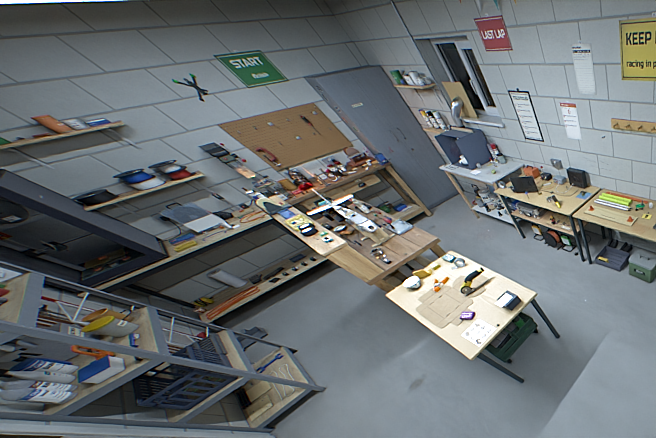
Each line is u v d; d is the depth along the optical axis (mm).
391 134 3373
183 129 2351
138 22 2037
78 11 1862
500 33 1968
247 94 2559
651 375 2032
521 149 2879
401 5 2258
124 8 1980
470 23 2042
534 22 1783
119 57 2027
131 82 2096
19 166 1886
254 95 2594
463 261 1946
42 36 1803
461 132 2900
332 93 2814
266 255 3060
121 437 1347
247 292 2809
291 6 2583
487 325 1576
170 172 2291
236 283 2856
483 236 3525
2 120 1796
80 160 2045
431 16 2183
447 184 4223
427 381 2145
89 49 1933
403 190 4005
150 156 2271
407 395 2076
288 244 3179
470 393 2047
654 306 2489
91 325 1468
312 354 2420
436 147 3878
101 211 2184
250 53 2488
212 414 1799
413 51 2606
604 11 1528
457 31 2161
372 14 2518
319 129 3031
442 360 2269
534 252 3200
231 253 2838
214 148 2337
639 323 2370
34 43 1791
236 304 2691
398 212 3778
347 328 2603
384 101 3195
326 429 1945
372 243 2048
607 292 2658
